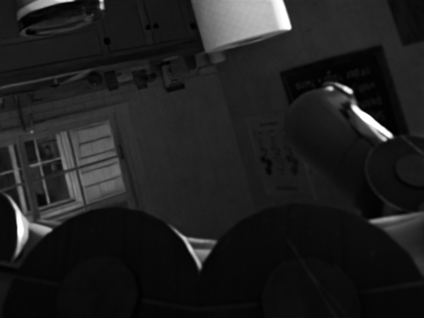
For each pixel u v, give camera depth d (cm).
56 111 325.3
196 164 359.3
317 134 9.0
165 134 355.4
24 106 315.8
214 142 371.1
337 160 8.6
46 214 496.8
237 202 365.0
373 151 8.1
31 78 259.9
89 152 537.4
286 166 333.6
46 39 272.6
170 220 338.3
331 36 287.9
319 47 297.0
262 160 354.7
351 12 273.2
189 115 368.4
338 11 281.1
